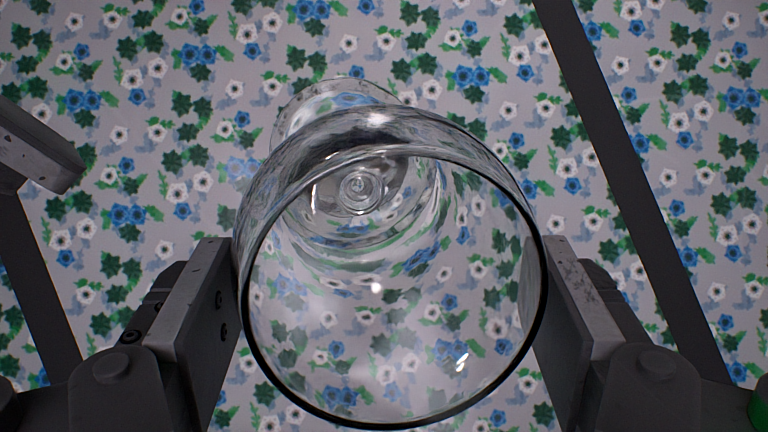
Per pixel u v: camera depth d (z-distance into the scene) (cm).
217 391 10.9
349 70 44.3
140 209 43.7
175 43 44.2
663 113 44.5
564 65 44.5
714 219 44.2
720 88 44.6
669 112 44.5
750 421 8.0
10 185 10.3
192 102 44.0
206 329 10.2
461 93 44.3
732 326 43.9
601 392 8.7
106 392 7.9
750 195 44.3
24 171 10.0
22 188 43.6
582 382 9.4
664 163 44.3
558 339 10.3
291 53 44.3
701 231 44.2
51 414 8.2
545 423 43.4
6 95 43.9
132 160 43.8
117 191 43.7
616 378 8.1
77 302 43.3
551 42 44.6
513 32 44.6
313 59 44.3
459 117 44.3
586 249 44.0
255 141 44.0
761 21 44.9
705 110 44.5
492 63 44.5
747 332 43.9
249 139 44.0
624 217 44.1
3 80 43.9
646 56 44.7
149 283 43.5
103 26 44.2
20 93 43.9
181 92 44.1
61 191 10.6
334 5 44.5
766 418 7.7
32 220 43.5
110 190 43.7
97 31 44.2
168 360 9.2
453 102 44.3
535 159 44.2
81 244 43.5
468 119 44.3
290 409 43.2
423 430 43.3
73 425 7.4
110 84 44.0
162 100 44.0
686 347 43.8
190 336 9.4
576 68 44.5
